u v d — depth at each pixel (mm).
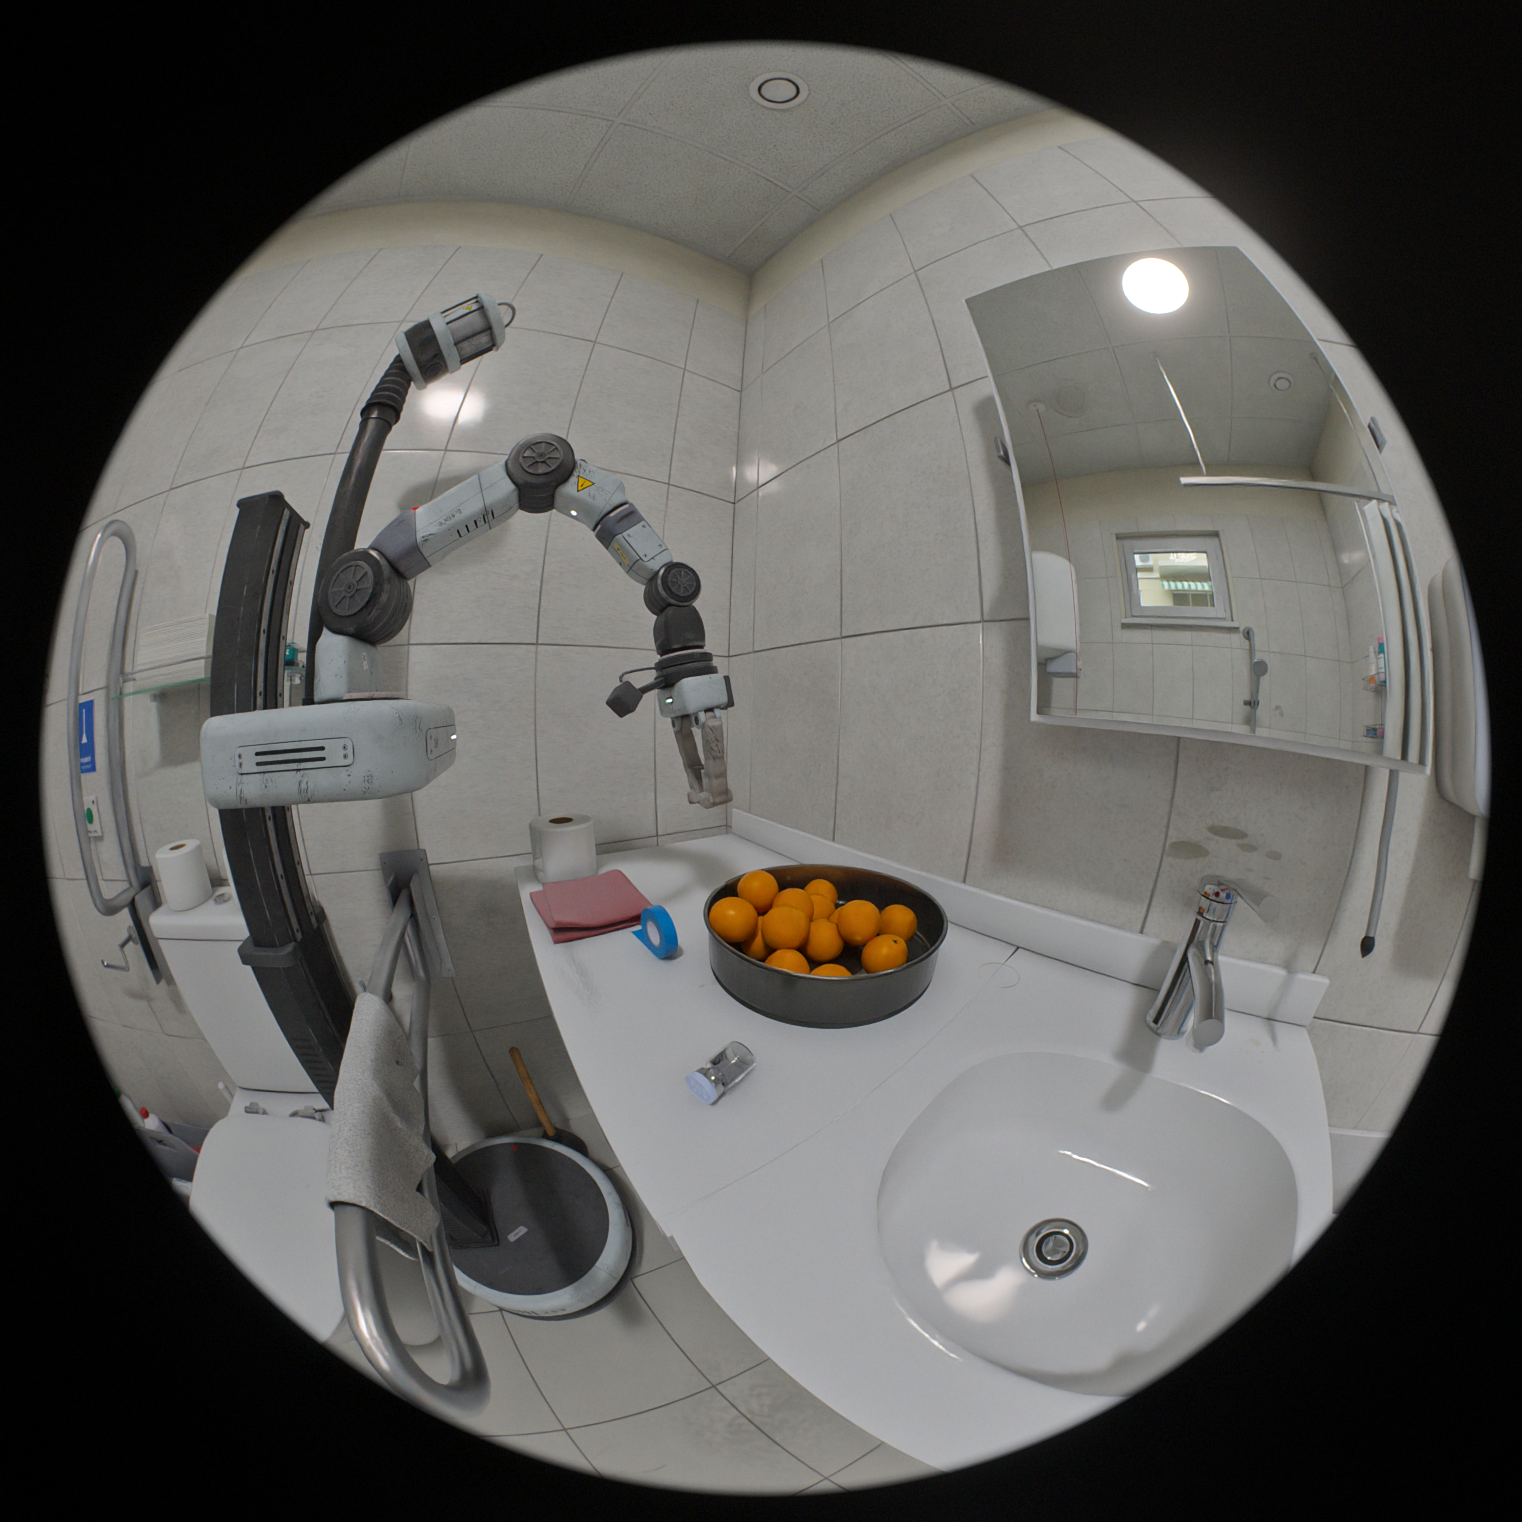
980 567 448
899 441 505
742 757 912
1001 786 459
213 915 188
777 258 628
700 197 358
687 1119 215
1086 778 370
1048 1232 125
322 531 351
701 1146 192
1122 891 331
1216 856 240
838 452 611
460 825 616
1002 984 356
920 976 340
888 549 561
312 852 420
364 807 493
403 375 237
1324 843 126
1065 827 392
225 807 129
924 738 548
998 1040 275
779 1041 304
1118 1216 104
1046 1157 204
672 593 384
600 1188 461
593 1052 269
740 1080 257
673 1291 326
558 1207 389
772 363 715
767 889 454
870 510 576
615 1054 272
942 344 387
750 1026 324
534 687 680
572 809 753
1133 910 317
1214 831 244
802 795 761
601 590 730
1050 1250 106
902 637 562
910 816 574
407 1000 535
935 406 438
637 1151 181
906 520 526
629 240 471
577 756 749
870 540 585
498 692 638
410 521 236
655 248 527
